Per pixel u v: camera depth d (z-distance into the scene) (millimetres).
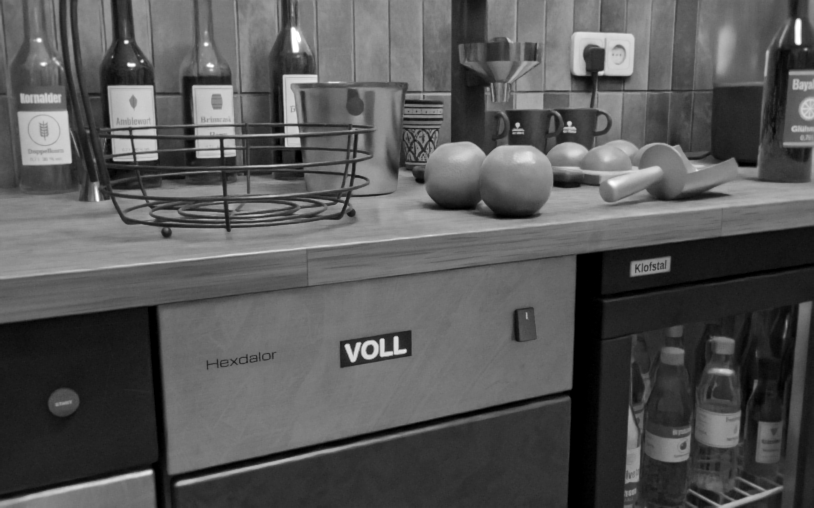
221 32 1266
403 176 1285
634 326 913
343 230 776
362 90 990
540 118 1397
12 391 629
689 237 901
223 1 1259
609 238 847
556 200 982
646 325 921
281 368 735
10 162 1160
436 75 1453
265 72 1308
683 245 933
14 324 621
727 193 1038
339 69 1366
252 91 1304
